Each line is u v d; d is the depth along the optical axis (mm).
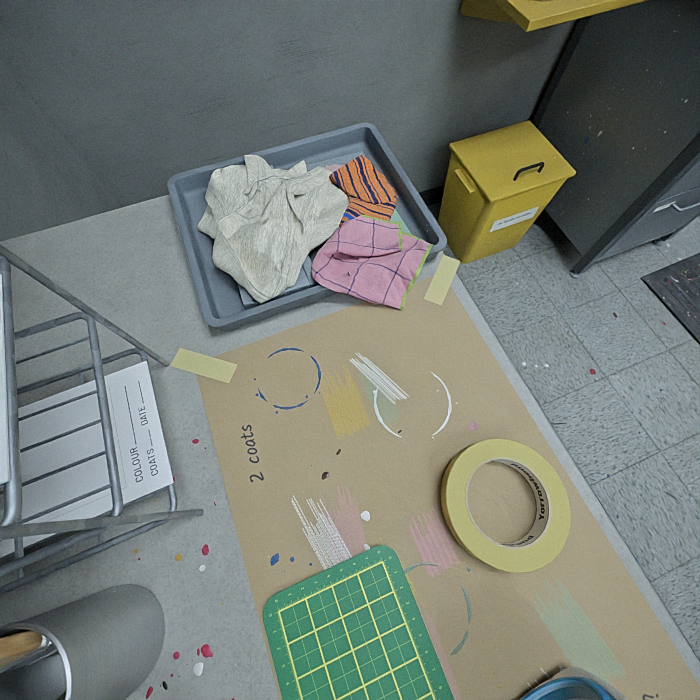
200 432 373
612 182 1212
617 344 1396
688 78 928
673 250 1574
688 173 1040
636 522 1149
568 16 810
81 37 754
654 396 1313
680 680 293
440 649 301
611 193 1229
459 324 422
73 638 224
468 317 426
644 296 1482
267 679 294
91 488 299
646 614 310
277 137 1108
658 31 952
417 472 356
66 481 301
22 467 306
